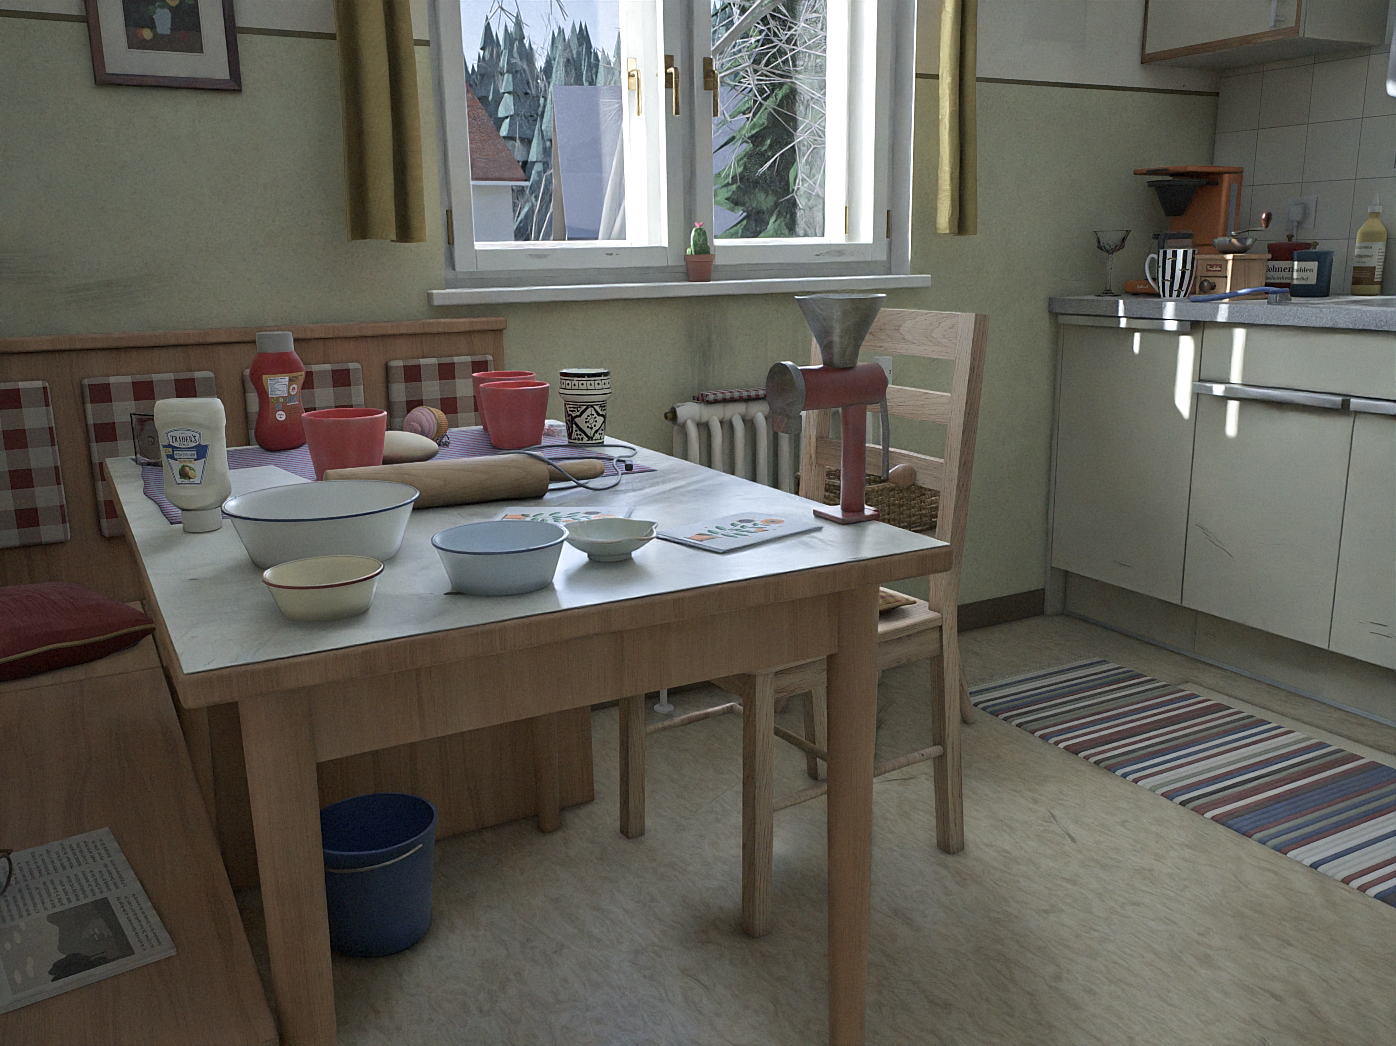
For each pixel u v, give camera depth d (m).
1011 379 3.230
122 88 2.099
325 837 1.912
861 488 1.333
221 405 1.316
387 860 1.788
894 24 2.924
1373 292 3.000
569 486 1.530
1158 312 2.926
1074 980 1.753
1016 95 3.050
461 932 1.900
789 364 1.258
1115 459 3.153
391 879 1.801
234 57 2.157
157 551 1.244
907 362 3.049
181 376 2.176
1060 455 3.324
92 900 1.186
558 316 2.570
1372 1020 1.657
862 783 1.290
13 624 1.837
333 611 0.995
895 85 2.958
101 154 2.103
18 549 2.123
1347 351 2.558
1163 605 3.155
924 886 2.013
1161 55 3.168
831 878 1.329
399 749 2.128
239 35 2.170
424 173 2.375
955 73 2.827
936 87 2.927
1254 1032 1.634
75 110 2.071
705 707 2.807
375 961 1.827
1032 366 3.258
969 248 3.074
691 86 2.682
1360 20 2.922
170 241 2.181
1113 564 3.204
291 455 1.812
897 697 2.850
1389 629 2.553
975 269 3.097
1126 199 3.305
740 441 2.706
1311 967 1.777
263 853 0.998
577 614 1.028
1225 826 2.202
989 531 3.300
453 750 2.179
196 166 2.178
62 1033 0.997
